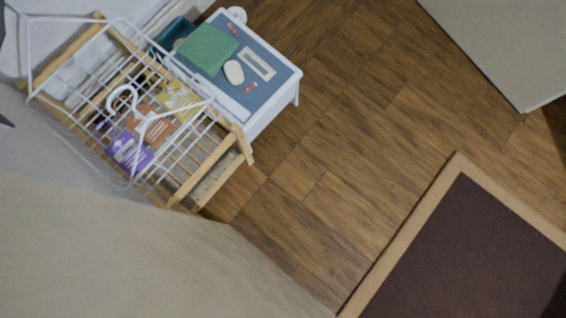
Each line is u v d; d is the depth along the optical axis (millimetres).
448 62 1162
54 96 887
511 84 1076
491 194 1050
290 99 1008
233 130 720
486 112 1124
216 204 1019
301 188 1041
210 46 874
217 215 1012
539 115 1130
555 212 1055
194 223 514
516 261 1010
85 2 794
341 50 1155
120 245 209
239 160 921
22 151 468
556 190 1072
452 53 1171
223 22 901
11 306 100
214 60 860
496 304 979
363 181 1053
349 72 1137
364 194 1044
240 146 831
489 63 1100
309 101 1108
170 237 324
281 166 1054
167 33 1024
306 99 1109
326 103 1108
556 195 1068
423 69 1151
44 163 494
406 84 1136
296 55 1144
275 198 1030
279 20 1173
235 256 529
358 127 1093
